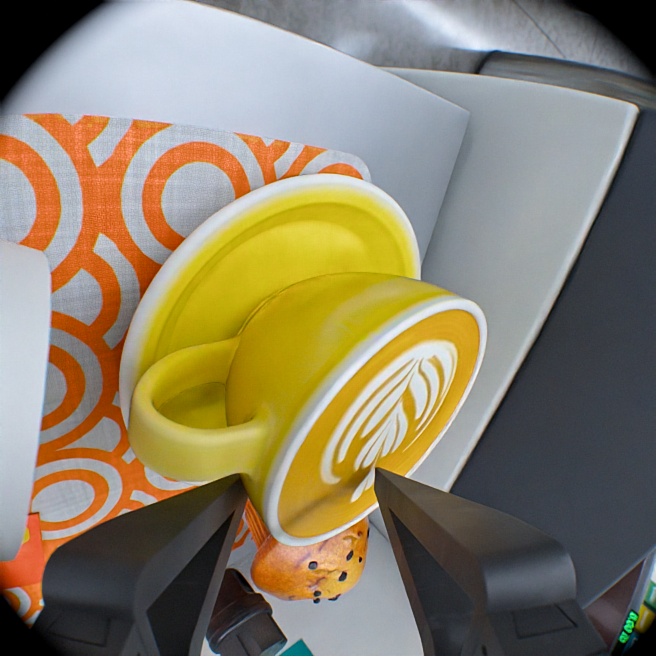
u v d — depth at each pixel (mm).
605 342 178
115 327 121
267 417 96
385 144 163
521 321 209
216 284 129
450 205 227
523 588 62
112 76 86
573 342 190
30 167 82
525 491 227
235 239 115
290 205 119
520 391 218
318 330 100
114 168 97
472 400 244
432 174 195
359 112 145
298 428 89
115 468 151
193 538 83
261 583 204
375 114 150
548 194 183
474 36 967
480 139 203
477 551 68
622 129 150
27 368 53
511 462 231
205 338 138
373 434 122
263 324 118
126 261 113
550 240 188
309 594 203
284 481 99
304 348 98
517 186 194
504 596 61
